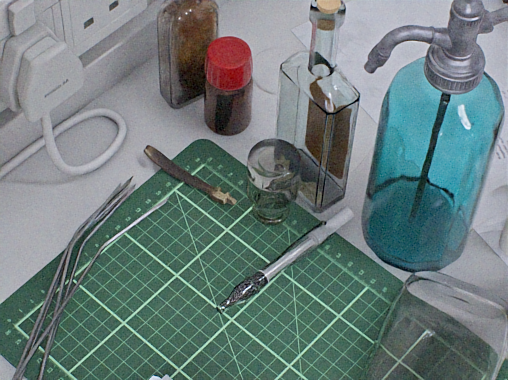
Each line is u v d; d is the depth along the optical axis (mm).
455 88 696
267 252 825
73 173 845
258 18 959
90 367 770
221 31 950
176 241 829
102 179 862
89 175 864
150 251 823
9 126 840
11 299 798
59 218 841
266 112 903
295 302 803
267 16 961
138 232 832
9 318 789
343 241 832
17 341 780
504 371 776
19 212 843
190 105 905
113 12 801
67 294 798
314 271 817
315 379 769
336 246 830
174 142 884
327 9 716
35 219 840
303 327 792
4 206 846
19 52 726
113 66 897
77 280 808
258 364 775
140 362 773
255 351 780
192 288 807
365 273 817
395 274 822
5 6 711
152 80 918
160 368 771
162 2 911
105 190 856
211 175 863
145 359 775
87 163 860
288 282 812
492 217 851
